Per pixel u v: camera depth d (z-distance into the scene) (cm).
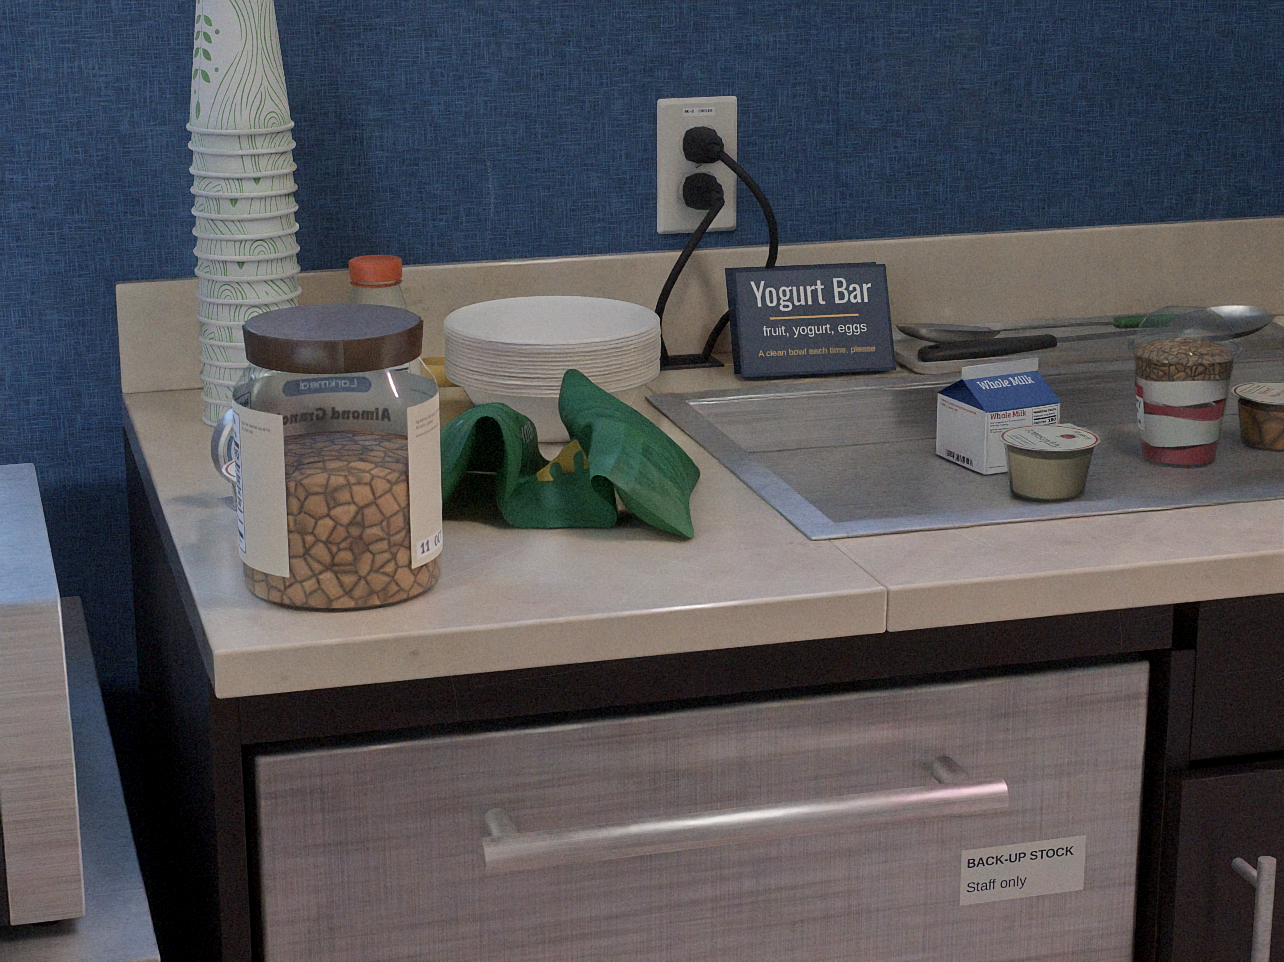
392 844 156.7
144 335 202.4
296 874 155.5
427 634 148.2
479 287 208.9
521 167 209.0
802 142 215.0
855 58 214.3
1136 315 225.4
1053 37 218.7
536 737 157.4
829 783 163.9
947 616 157.2
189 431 192.1
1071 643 165.3
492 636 149.3
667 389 204.2
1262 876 167.0
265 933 156.1
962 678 165.0
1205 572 161.4
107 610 209.5
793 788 163.3
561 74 207.8
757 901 164.8
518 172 209.0
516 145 208.4
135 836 215.4
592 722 158.3
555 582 156.8
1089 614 165.1
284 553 150.7
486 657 149.6
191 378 204.4
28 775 139.0
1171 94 223.1
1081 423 209.7
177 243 203.0
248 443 150.5
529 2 205.5
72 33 196.4
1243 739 171.0
